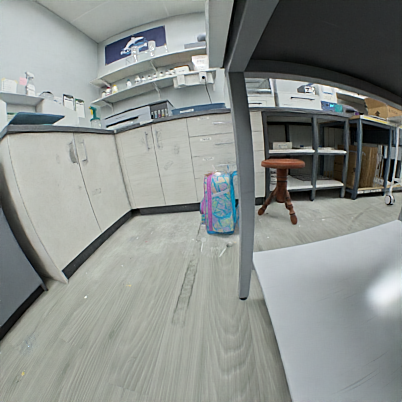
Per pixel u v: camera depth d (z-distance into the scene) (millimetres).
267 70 248
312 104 1042
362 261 296
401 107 205
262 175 1238
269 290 317
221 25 122
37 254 564
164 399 195
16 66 398
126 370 268
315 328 193
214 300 537
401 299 136
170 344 370
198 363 304
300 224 961
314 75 235
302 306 250
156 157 1259
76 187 782
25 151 426
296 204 1289
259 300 500
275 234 909
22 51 372
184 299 556
